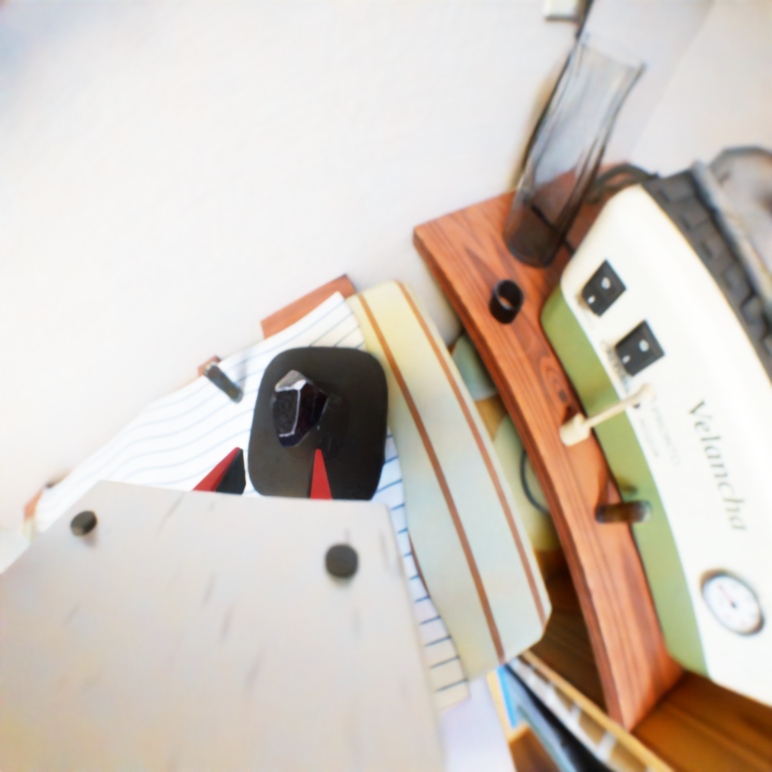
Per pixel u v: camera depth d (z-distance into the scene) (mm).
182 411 316
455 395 249
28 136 99
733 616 71
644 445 144
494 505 218
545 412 232
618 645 158
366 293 299
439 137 227
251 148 189
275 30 123
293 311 356
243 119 167
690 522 108
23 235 142
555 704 361
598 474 203
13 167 106
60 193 139
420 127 214
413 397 258
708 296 81
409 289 289
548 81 177
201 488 93
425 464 241
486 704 263
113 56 96
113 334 271
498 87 184
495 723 252
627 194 111
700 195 85
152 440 318
